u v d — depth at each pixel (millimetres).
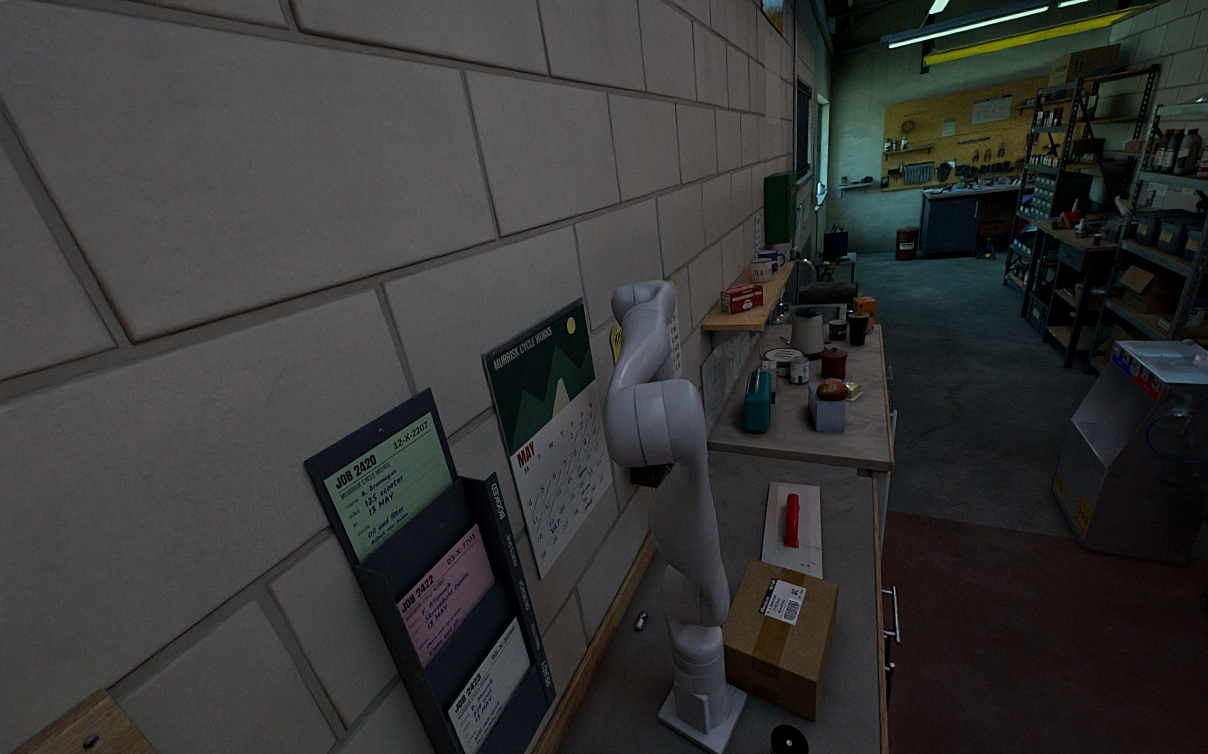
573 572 950
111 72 331
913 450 2994
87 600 334
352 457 502
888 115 7177
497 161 688
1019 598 1984
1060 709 1601
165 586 372
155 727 372
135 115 343
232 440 408
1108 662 1709
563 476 883
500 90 686
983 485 2617
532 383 781
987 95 6610
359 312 508
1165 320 2722
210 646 402
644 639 1079
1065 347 3623
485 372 689
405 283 558
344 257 489
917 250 7661
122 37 335
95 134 325
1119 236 3225
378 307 528
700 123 1544
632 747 880
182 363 375
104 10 328
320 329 471
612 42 980
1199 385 1756
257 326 421
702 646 803
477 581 655
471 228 649
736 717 884
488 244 686
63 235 318
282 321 439
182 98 366
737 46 1933
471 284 655
